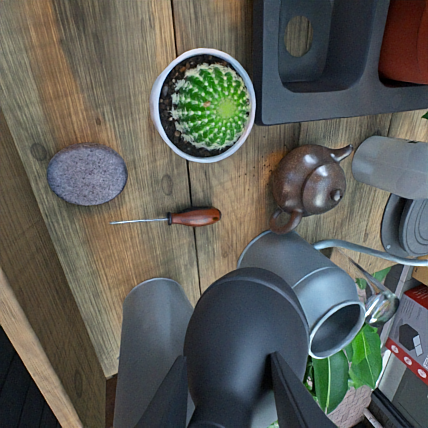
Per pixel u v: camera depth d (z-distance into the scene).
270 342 0.089
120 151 0.291
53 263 0.287
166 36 0.264
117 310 0.373
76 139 0.270
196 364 0.088
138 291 0.352
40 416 0.628
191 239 0.373
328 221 0.472
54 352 0.239
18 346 0.207
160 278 0.373
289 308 0.106
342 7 0.309
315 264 0.337
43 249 0.266
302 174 0.324
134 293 0.353
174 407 0.064
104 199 0.275
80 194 0.264
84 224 0.307
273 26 0.248
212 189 0.355
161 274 0.377
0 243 0.186
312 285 0.311
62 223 0.297
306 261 0.344
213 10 0.271
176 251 0.372
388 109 0.347
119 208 0.316
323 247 0.433
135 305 0.329
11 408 0.522
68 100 0.254
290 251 0.367
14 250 0.205
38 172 0.268
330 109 0.311
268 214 0.410
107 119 0.274
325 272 0.323
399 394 2.983
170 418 0.060
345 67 0.324
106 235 0.323
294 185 0.330
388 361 3.046
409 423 2.921
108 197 0.276
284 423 0.067
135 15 0.248
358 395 3.170
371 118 0.414
